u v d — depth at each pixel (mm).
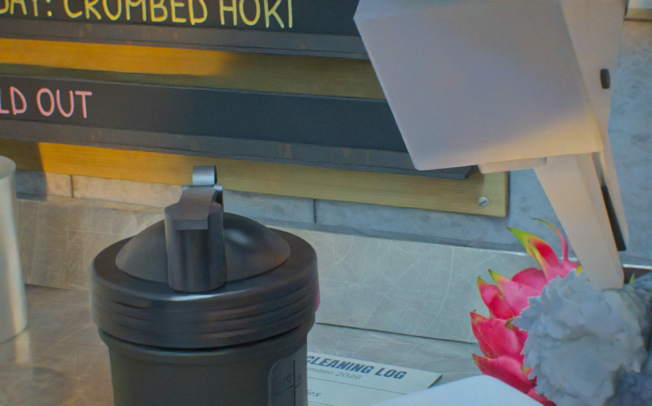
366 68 1032
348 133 1011
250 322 598
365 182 1056
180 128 1063
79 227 1157
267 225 1090
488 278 1029
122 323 604
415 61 431
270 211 1108
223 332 595
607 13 460
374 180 1053
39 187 1188
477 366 943
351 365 1014
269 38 1011
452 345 1047
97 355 1051
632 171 988
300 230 1079
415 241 1045
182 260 590
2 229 1058
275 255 621
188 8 1034
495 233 1040
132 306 599
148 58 1100
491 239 1043
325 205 1088
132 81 1111
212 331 594
